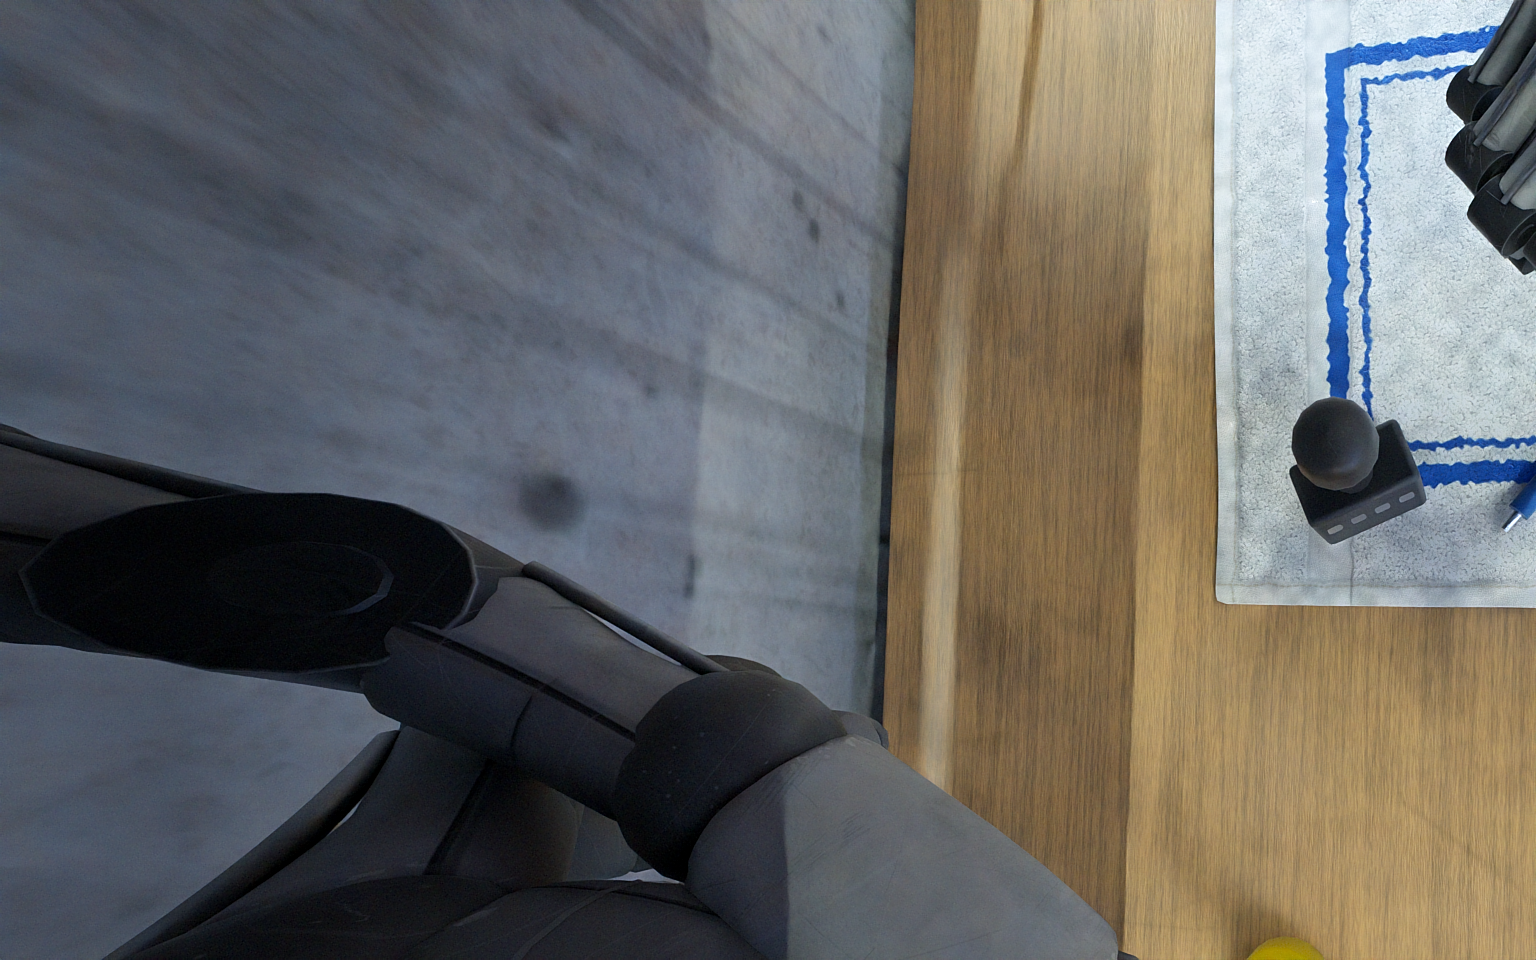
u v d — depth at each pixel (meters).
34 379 0.234
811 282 0.412
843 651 0.441
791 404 0.403
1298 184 0.390
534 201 0.299
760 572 0.389
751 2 0.380
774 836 0.079
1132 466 0.410
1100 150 0.419
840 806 0.082
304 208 0.261
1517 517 0.357
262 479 0.249
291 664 0.080
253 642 0.080
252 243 0.254
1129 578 0.409
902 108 0.470
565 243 0.305
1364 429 0.279
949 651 0.431
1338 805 0.382
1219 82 0.401
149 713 0.239
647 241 0.331
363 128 0.272
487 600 0.085
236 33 0.262
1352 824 0.380
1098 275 0.417
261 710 0.248
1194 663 0.400
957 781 0.428
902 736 0.436
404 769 0.092
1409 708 0.376
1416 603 0.372
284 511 0.083
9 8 0.244
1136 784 0.405
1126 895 0.405
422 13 0.287
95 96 0.246
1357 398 0.381
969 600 0.429
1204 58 0.408
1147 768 0.404
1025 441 0.424
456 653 0.081
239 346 0.249
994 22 0.435
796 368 0.405
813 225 0.412
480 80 0.294
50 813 0.234
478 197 0.287
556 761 0.083
